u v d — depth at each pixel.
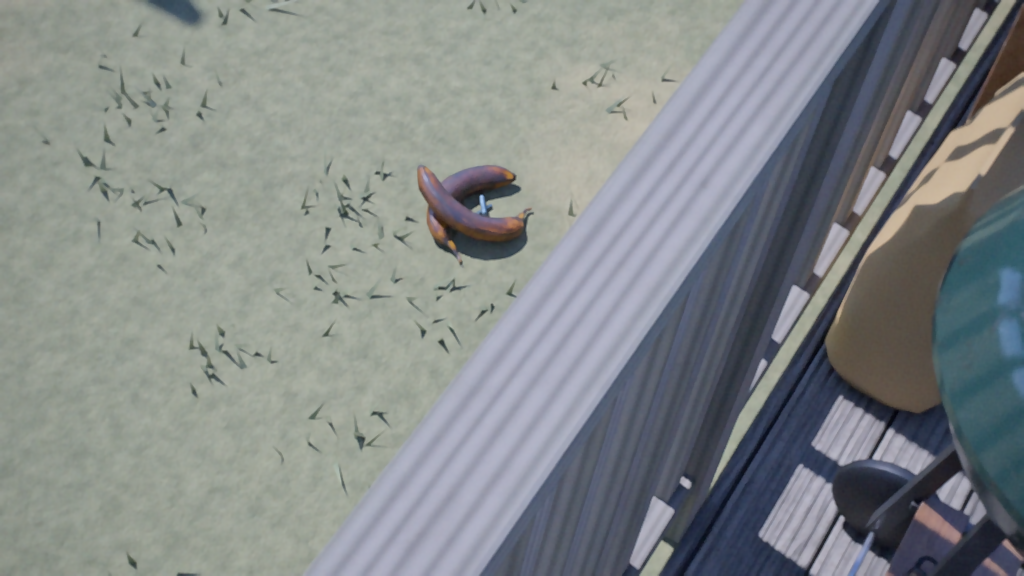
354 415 2.261
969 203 2.094
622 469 1.669
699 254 1.242
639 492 1.900
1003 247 1.499
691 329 1.688
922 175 2.366
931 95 2.577
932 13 2.120
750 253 1.771
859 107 1.694
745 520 2.274
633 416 1.608
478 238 2.457
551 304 1.197
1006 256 1.489
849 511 2.251
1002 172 2.172
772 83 1.349
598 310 1.199
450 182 2.499
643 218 1.253
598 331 1.189
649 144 1.296
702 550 2.237
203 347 2.310
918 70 2.340
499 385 1.152
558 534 1.553
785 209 1.776
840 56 1.380
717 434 2.060
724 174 1.288
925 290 2.216
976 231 1.568
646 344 1.209
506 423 1.136
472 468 1.112
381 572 1.061
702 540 2.269
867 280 2.273
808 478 2.323
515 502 1.102
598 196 1.261
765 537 2.264
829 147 1.696
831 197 2.206
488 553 1.079
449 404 1.138
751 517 2.276
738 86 1.343
